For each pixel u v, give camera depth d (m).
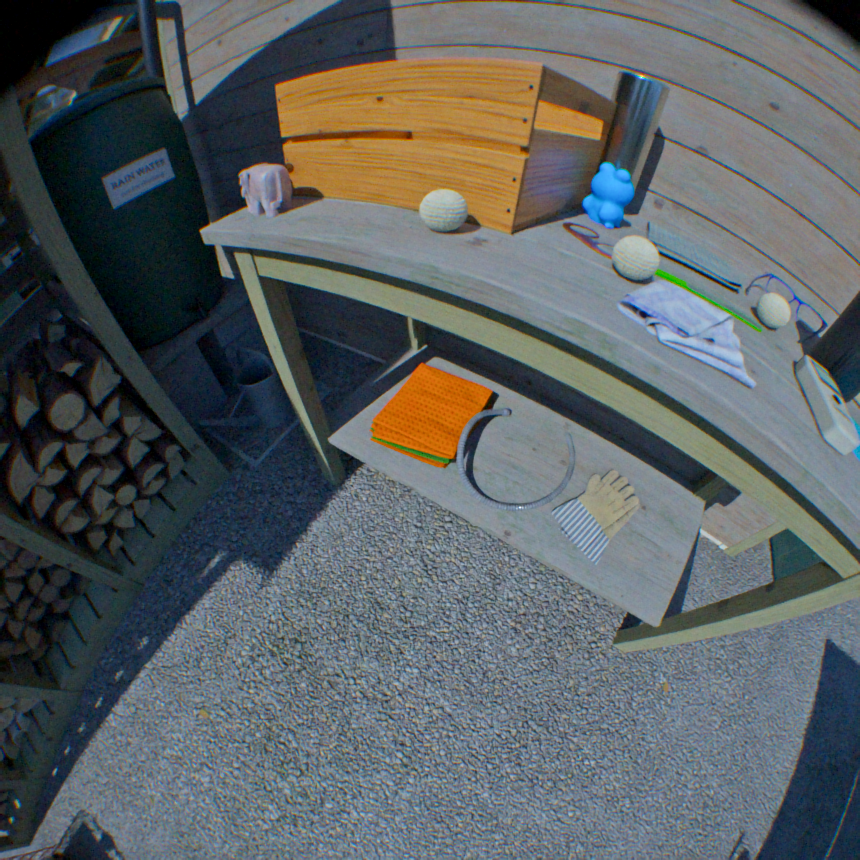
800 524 0.279
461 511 0.802
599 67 0.234
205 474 0.929
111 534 0.733
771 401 0.234
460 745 0.775
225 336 1.008
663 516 0.846
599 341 0.248
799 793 0.665
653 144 0.329
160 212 0.489
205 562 0.908
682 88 0.203
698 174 0.332
